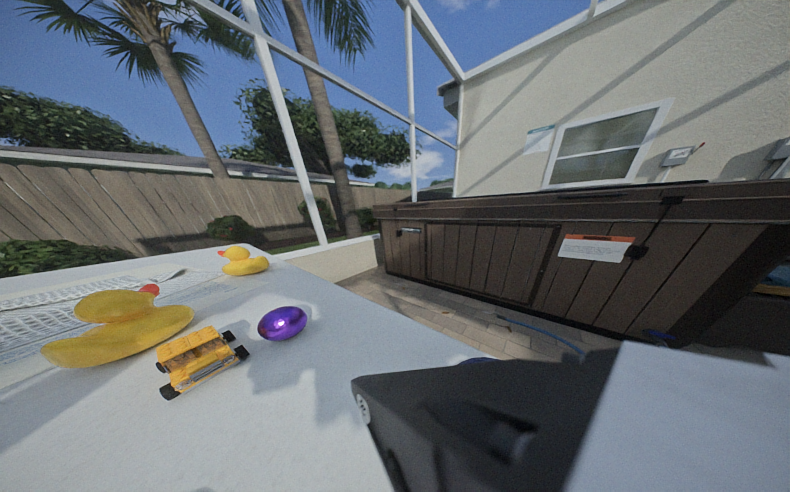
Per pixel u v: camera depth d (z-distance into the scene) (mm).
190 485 82
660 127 1827
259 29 917
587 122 2093
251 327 193
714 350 753
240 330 189
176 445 96
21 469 90
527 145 2507
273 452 92
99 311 148
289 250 3047
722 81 1556
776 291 646
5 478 87
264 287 295
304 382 128
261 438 98
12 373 148
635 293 721
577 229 750
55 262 1758
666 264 640
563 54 2008
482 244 1034
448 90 2932
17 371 150
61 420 111
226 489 80
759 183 470
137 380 136
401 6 1591
